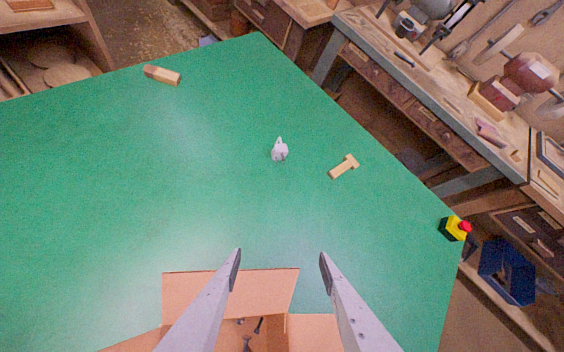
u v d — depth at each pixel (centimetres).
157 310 43.6
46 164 48.5
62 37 94.8
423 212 81.3
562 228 98.7
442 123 106.3
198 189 57.3
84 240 44.8
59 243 43.3
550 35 104.7
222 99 73.8
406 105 112.9
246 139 69.6
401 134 182.7
